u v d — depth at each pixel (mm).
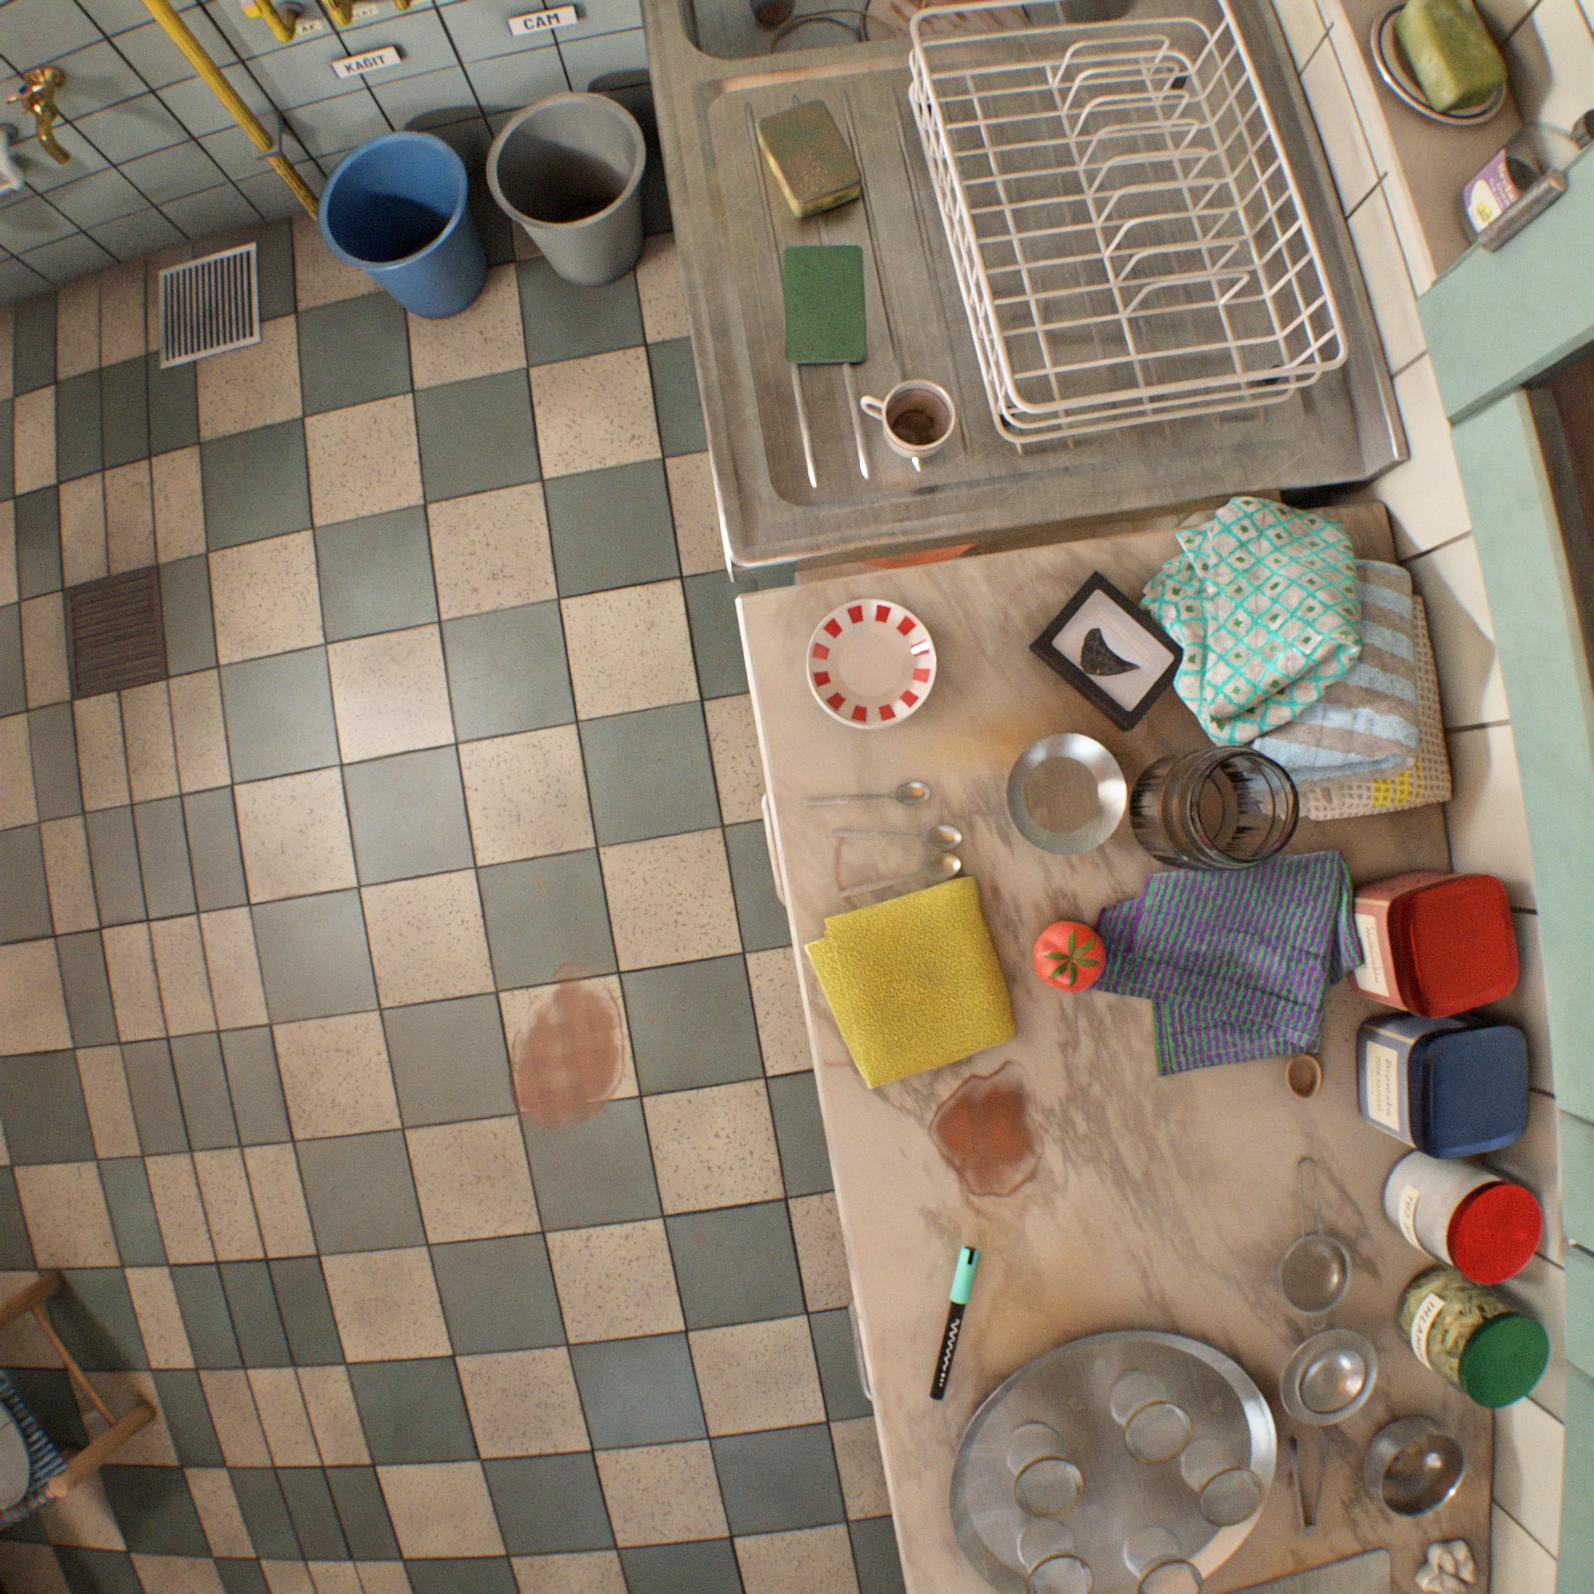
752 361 1007
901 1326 971
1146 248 985
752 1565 1821
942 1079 978
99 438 1890
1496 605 417
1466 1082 855
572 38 1600
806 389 1006
